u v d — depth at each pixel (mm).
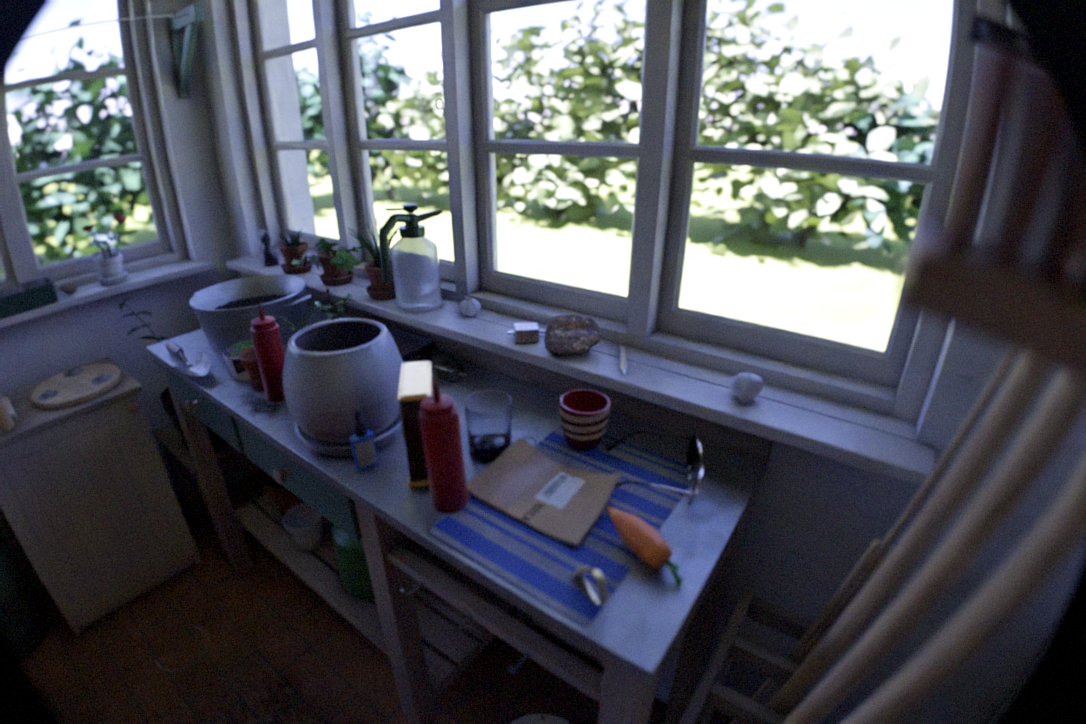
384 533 879
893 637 420
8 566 1257
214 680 1330
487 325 1182
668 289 1029
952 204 212
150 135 1628
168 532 1588
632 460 880
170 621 1497
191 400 1269
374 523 858
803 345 907
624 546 702
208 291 1393
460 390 1115
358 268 1553
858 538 843
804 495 881
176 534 1612
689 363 991
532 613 629
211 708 1253
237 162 1699
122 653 1372
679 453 899
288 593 1629
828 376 877
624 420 999
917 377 761
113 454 1402
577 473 839
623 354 999
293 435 958
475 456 881
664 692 1286
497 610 783
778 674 772
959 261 200
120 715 1190
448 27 1063
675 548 699
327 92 1369
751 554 988
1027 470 304
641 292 1009
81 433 1318
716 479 833
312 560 1486
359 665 1404
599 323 1113
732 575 1032
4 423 1152
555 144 1071
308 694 1315
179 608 1546
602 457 888
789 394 876
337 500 899
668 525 739
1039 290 184
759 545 970
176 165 1665
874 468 707
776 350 940
